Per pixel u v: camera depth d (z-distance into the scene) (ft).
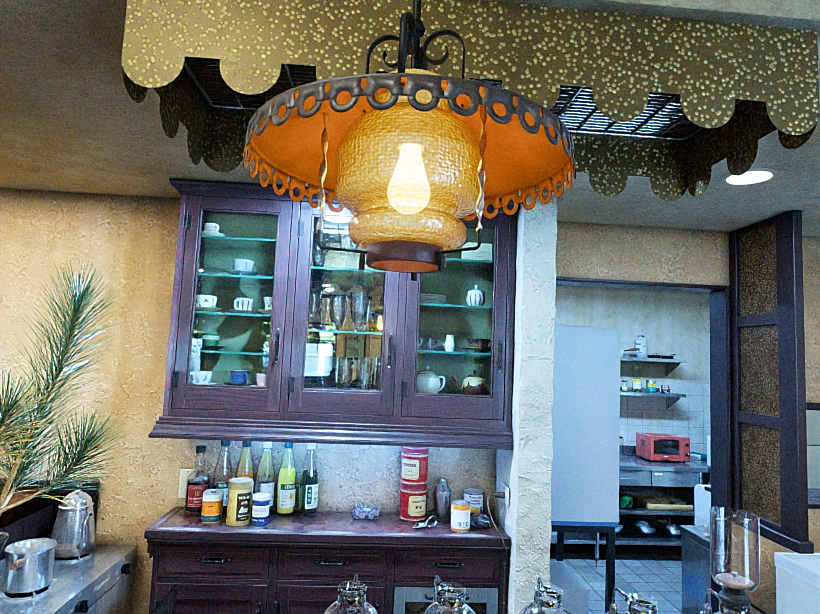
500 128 2.442
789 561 7.167
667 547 16.229
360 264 2.304
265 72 3.123
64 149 6.093
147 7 3.110
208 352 7.005
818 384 8.368
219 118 4.538
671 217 7.812
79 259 7.790
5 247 7.732
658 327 17.474
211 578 6.653
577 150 4.728
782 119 3.319
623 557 15.235
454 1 3.241
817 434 11.954
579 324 17.305
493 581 6.871
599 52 3.276
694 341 17.515
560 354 9.731
